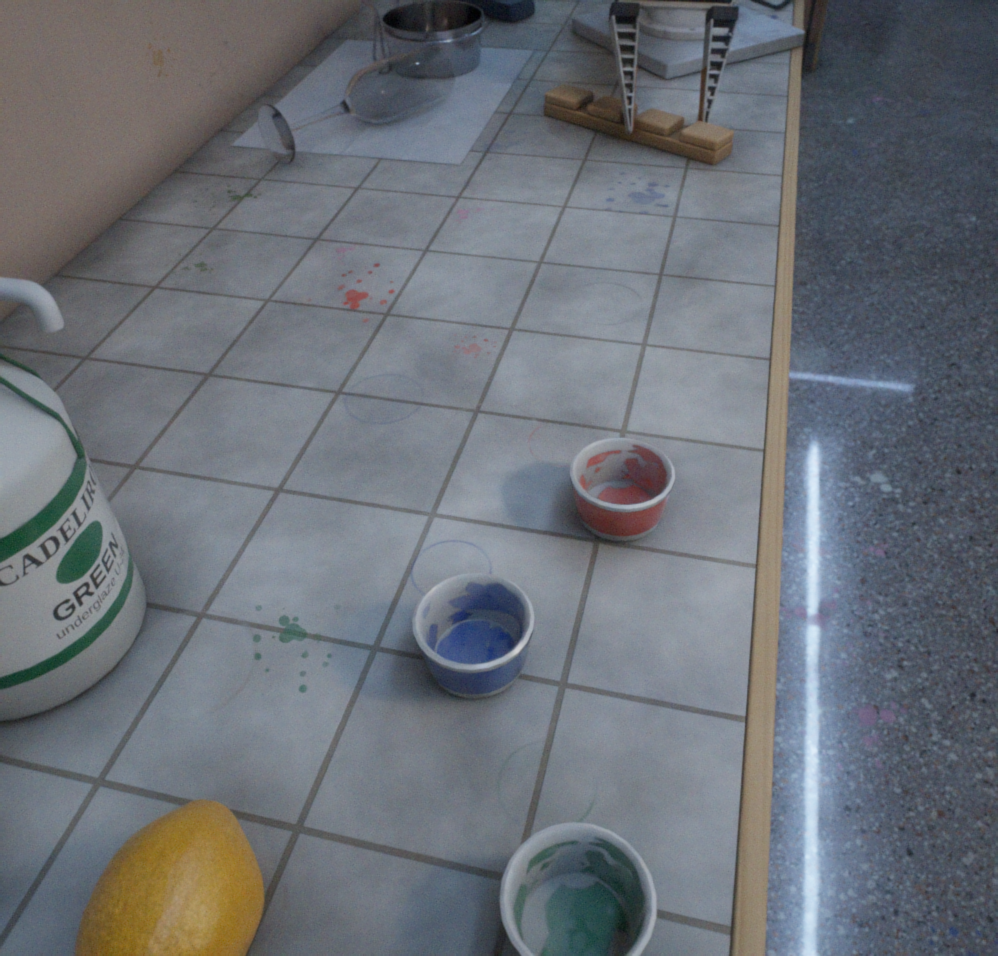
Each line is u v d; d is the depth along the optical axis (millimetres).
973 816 1335
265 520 555
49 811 421
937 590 1643
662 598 503
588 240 794
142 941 322
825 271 2445
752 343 676
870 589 1649
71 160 777
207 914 334
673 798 417
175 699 463
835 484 1849
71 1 752
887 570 1680
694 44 1096
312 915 384
